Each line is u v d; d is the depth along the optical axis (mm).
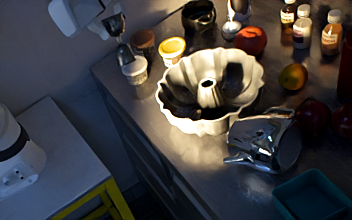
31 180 1246
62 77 1451
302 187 902
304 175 874
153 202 2037
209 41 1279
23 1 1225
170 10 1440
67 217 1980
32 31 1297
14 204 1224
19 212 1200
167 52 1235
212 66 1155
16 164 1195
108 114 1648
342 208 812
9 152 1166
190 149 1086
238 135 934
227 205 962
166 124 1162
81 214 2006
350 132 898
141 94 1263
